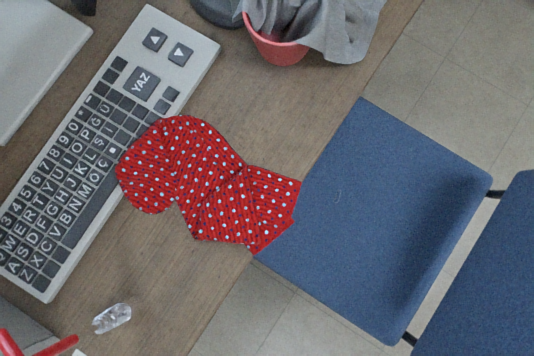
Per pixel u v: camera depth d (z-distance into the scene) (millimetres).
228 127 558
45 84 556
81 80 571
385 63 1360
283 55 511
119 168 509
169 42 561
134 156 511
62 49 563
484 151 1311
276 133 556
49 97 567
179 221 539
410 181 821
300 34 549
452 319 631
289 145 554
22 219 526
